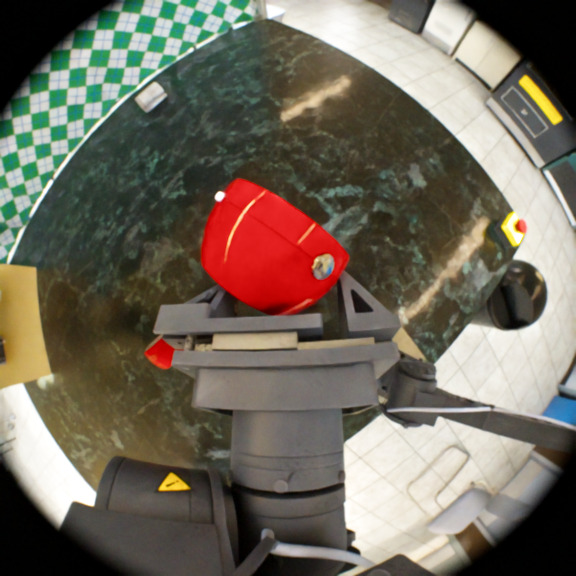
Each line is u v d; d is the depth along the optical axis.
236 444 0.085
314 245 0.111
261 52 0.511
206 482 0.066
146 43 0.396
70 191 0.523
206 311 0.110
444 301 0.462
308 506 0.062
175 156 0.504
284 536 0.054
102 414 0.490
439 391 0.274
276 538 0.053
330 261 0.118
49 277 0.515
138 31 0.337
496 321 0.697
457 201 0.468
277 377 0.091
